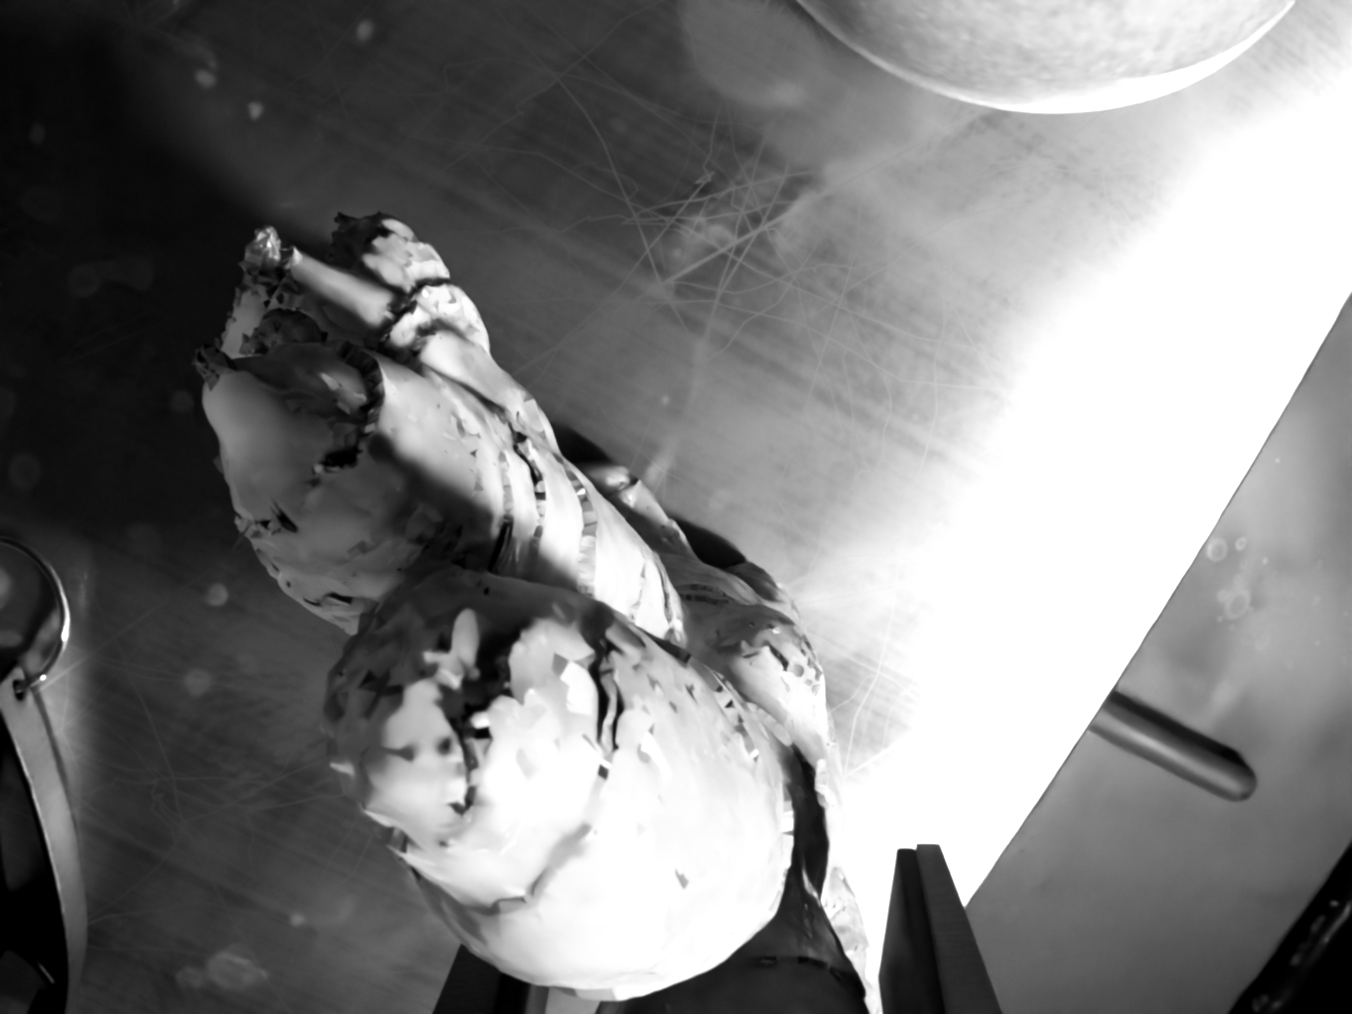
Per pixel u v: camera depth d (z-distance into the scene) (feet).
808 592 0.739
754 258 0.688
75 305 0.658
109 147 0.639
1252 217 0.709
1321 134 0.701
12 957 0.752
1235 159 0.699
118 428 0.677
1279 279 0.721
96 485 0.684
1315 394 1.672
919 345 0.709
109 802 0.732
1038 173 0.691
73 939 0.716
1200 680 1.764
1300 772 1.823
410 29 0.641
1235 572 1.726
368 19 0.637
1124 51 0.464
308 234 0.662
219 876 0.750
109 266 0.655
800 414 0.713
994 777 0.785
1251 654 1.762
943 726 0.770
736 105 0.667
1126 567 0.758
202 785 0.734
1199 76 0.505
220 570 0.703
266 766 0.735
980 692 0.767
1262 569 1.730
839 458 0.721
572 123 0.661
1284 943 2.010
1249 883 1.866
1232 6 0.457
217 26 0.630
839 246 0.691
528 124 0.659
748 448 0.715
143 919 0.753
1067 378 0.722
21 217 0.643
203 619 0.709
